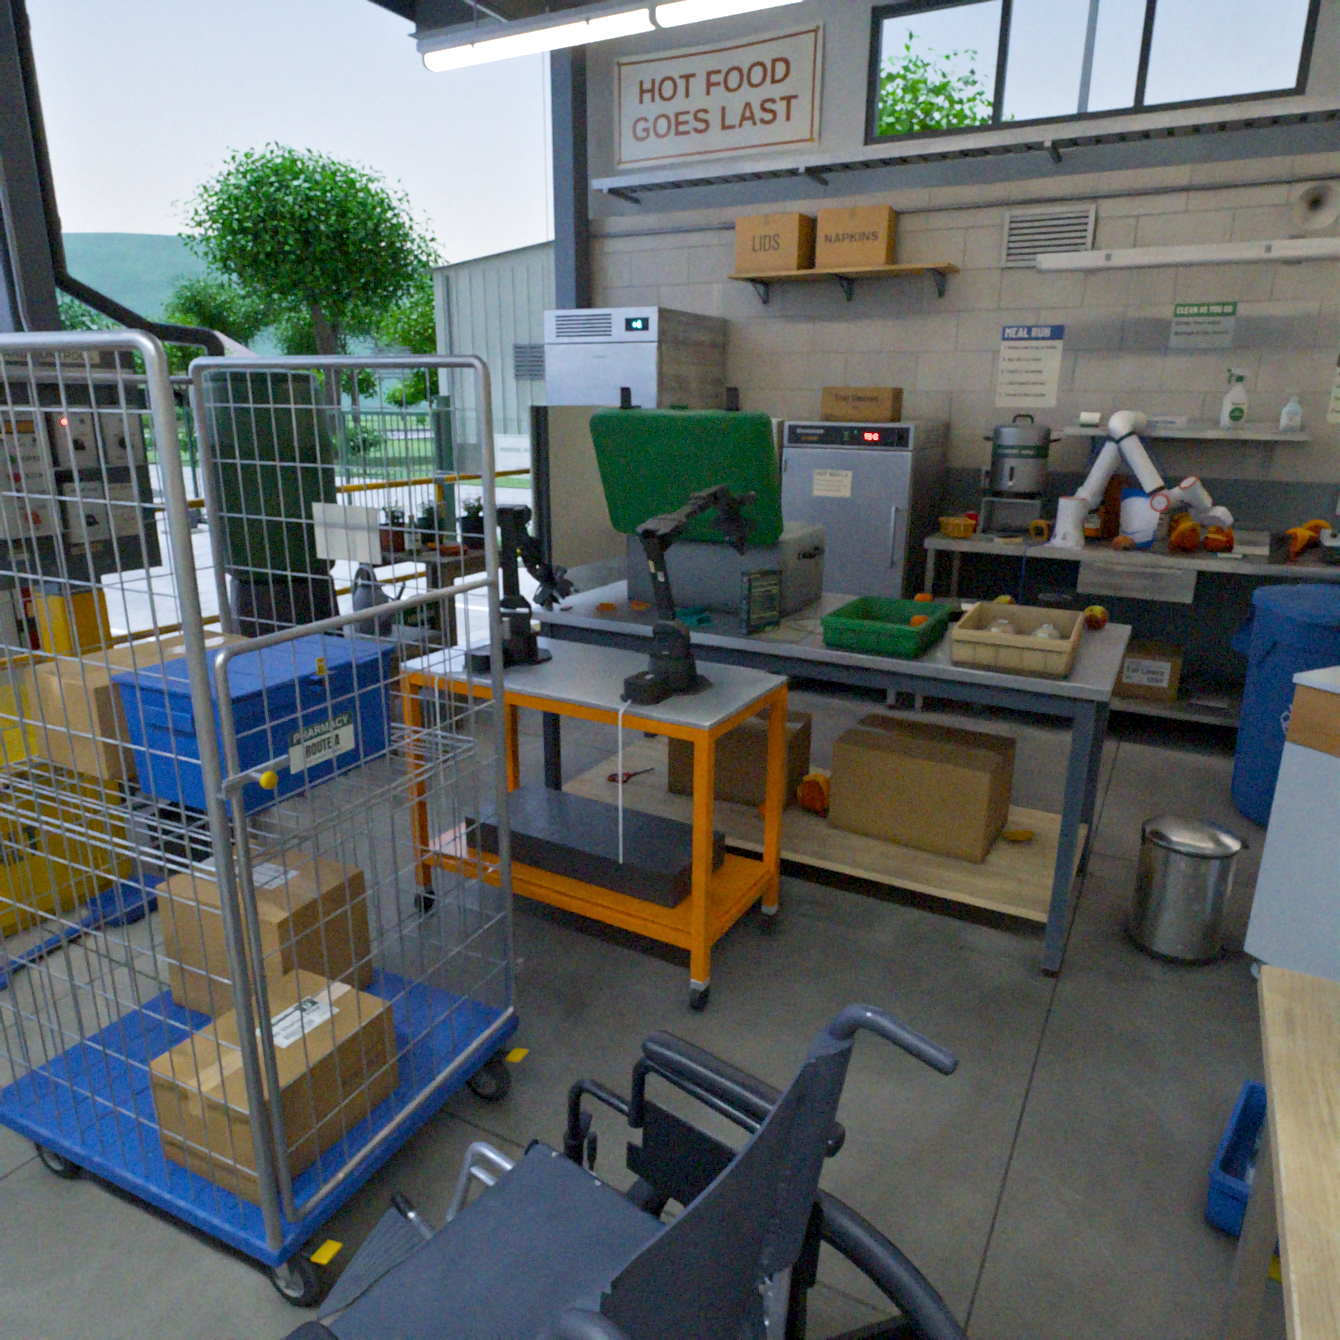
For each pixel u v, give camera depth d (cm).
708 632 288.9
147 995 252.8
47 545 328.5
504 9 513.6
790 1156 102.7
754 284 544.0
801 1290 120.0
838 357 531.2
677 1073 122.0
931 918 294.4
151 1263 174.9
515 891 272.2
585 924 289.1
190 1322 163.9
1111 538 469.9
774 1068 227.7
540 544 293.7
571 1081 222.6
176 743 159.5
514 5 519.9
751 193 540.4
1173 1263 177.1
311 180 2903.1
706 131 542.1
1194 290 444.9
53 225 321.3
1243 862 332.6
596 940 280.6
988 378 496.7
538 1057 230.6
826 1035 101.7
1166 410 461.9
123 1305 166.8
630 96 558.8
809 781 322.1
